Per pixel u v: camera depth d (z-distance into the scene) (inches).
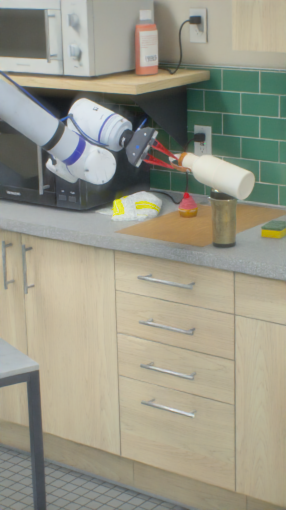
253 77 151.92
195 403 141.23
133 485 154.55
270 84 150.58
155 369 141.65
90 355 150.34
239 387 136.49
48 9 150.38
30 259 153.07
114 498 152.64
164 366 142.94
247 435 137.41
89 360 150.65
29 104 121.81
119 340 146.58
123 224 147.11
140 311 143.29
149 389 145.35
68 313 151.04
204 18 154.71
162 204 157.26
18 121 121.62
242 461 138.79
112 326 146.77
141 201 152.49
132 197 153.81
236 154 156.34
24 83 155.09
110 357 148.22
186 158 127.10
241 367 135.63
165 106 155.62
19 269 154.79
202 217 149.35
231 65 154.05
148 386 145.34
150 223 147.04
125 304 144.56
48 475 159.66
